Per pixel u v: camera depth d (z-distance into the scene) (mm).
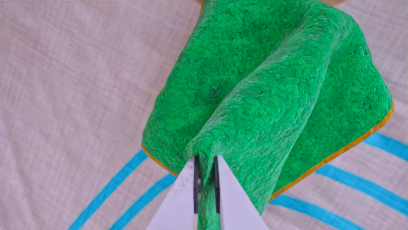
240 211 135
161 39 280
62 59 318
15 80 342
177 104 246
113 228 325
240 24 231
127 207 316
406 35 220
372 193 240
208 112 248
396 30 222
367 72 217
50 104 330
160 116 251
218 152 184
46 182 346
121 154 310
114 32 294
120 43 294
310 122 240
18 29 331
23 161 353
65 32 312
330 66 223
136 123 300
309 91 191
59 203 344
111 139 311
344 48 218
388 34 223
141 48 287
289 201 261
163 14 276
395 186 234
